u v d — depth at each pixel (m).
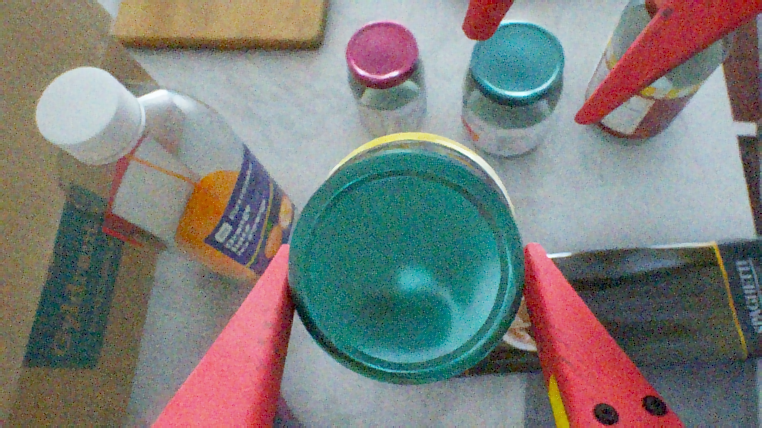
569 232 0.494
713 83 0.525
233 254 0.397
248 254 0.416
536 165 0.519
